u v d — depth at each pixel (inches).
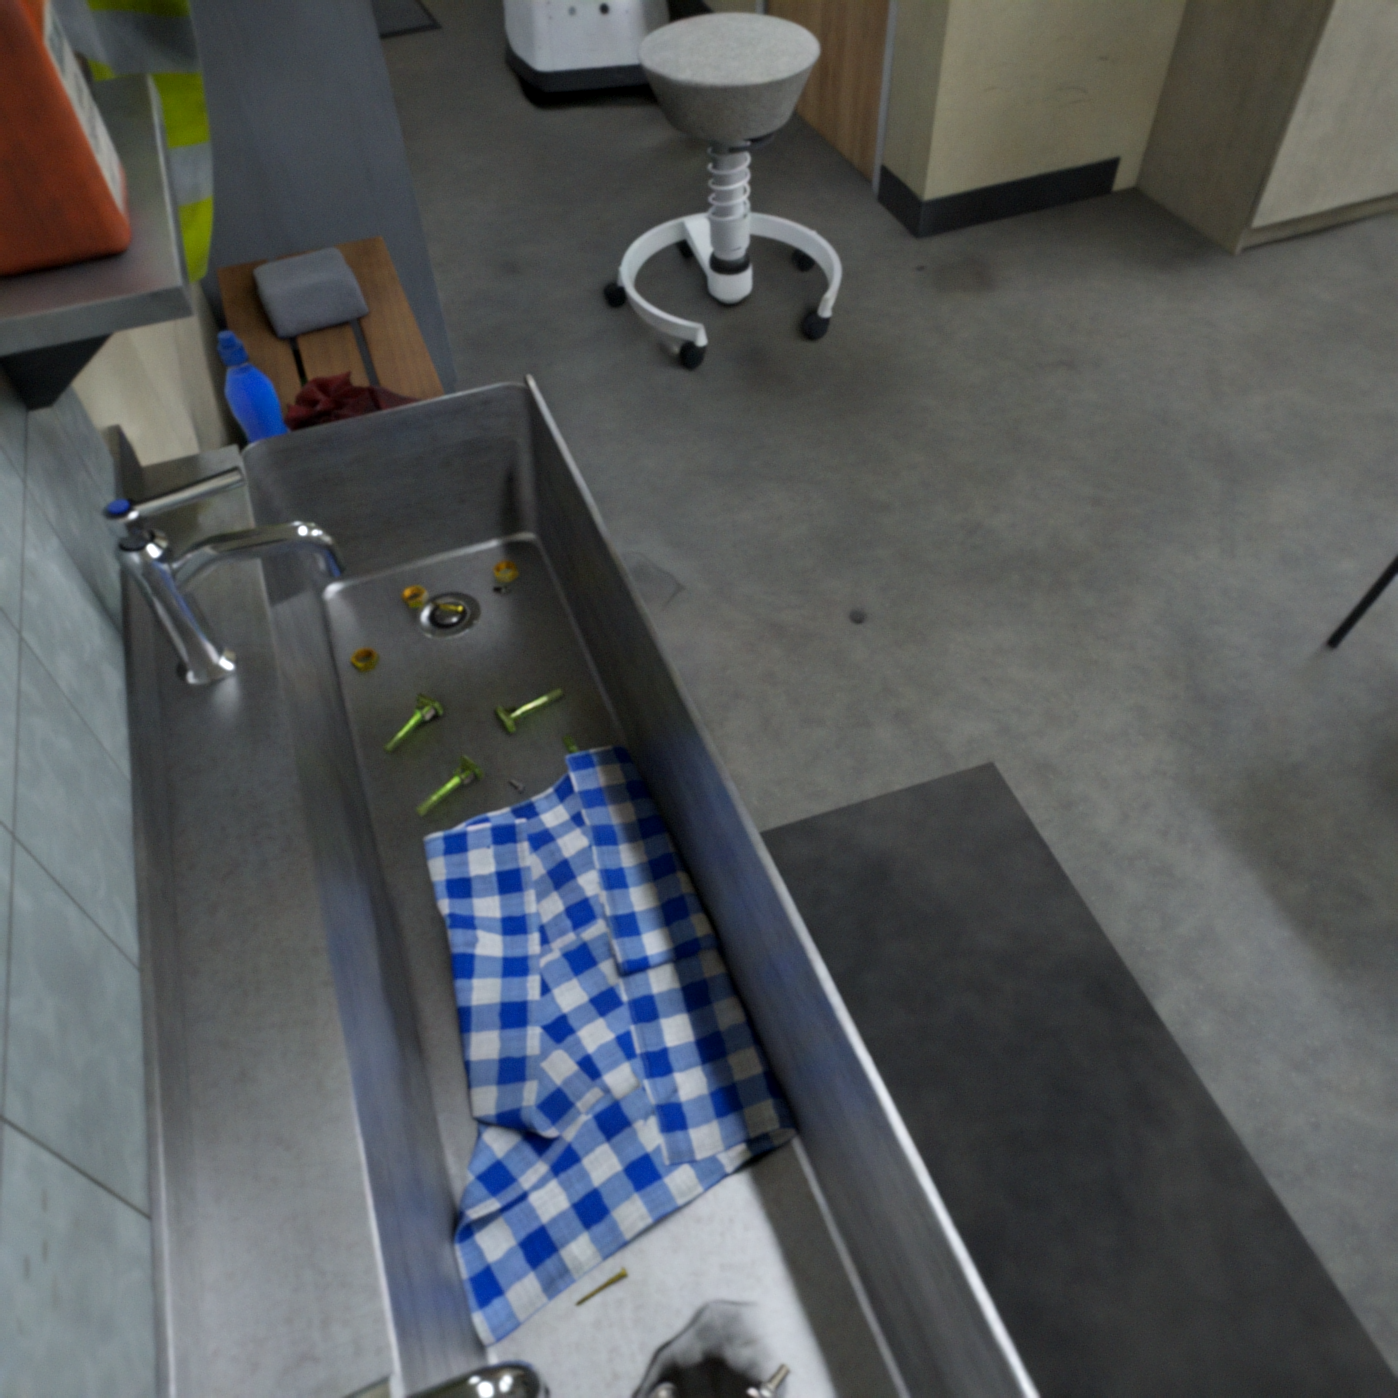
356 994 29.59
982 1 101.58
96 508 34.91
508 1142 32.25
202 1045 27.00
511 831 38.61
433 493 47.01
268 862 30.35
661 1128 32.10
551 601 47.09
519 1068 33.22
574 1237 30.66
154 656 35.15
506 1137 32.32
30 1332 16.99
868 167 124.51
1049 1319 51.29
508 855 38.12
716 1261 30.20
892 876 66.71
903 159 115.76
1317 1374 49.65
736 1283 29.83
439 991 35.60
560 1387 28.42
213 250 83.78
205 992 27.90
